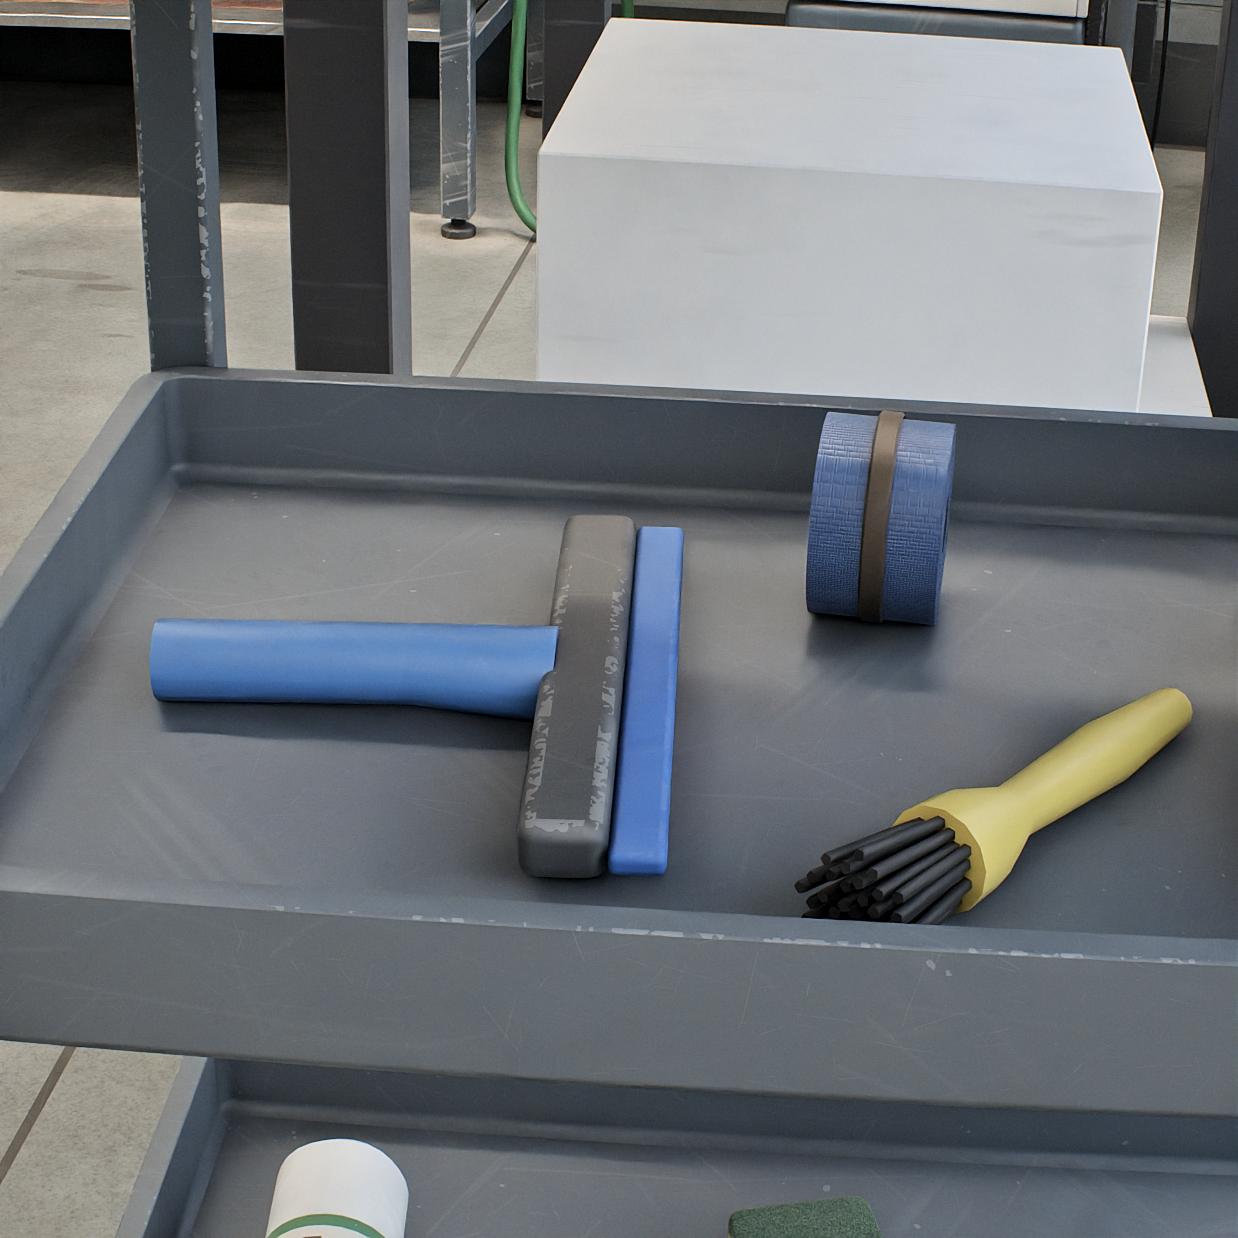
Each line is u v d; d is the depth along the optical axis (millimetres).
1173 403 1814
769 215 1411
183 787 794
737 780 806
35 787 791
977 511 996
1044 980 647
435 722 836
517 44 2794
